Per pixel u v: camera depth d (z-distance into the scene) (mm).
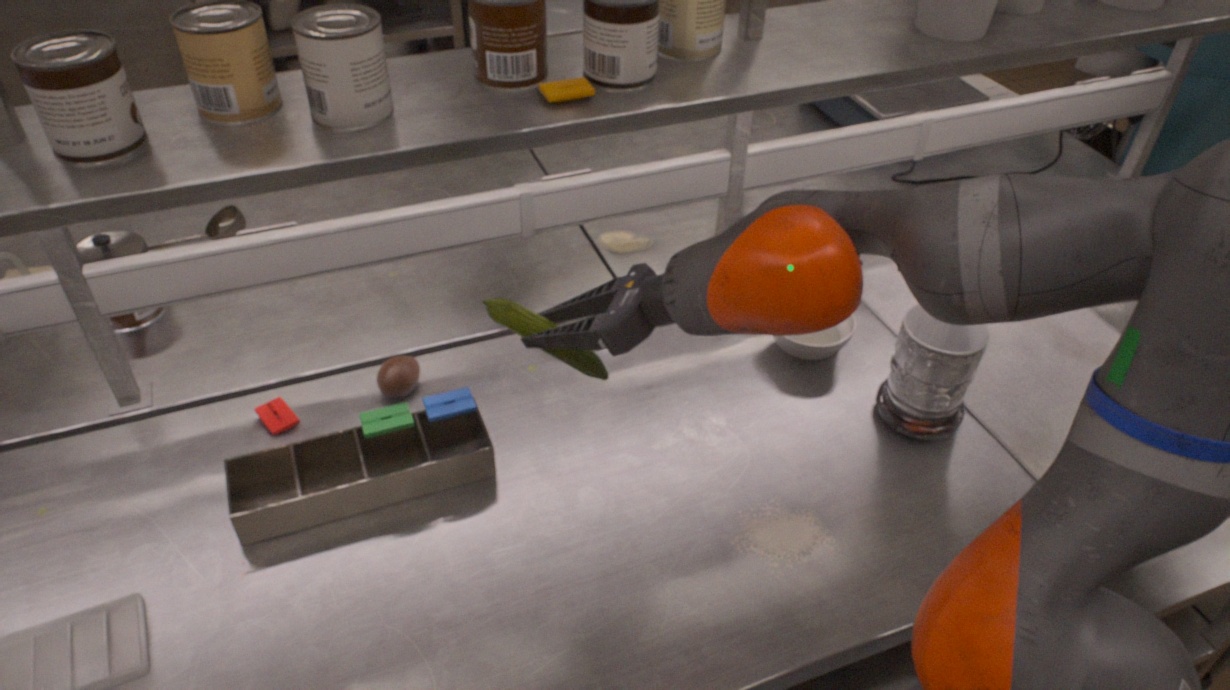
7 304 1177
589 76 1211
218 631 1065
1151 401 718
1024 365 1458
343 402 1359
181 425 1315
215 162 1039
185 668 1029
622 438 1317
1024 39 1379
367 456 1273
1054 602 752
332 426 1321
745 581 1136
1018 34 1393
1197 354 687
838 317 873
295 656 1043
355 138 1090
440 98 1177
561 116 1148
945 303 810
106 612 1080
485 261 1642
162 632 1062
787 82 1241
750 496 1241
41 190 985
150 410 1340
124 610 1083
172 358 1424
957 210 791
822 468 1283
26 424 1309
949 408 1295
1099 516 739
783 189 1860
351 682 1021
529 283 1595
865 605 1114
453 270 1619
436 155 1095
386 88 1111
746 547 1176
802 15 1430
